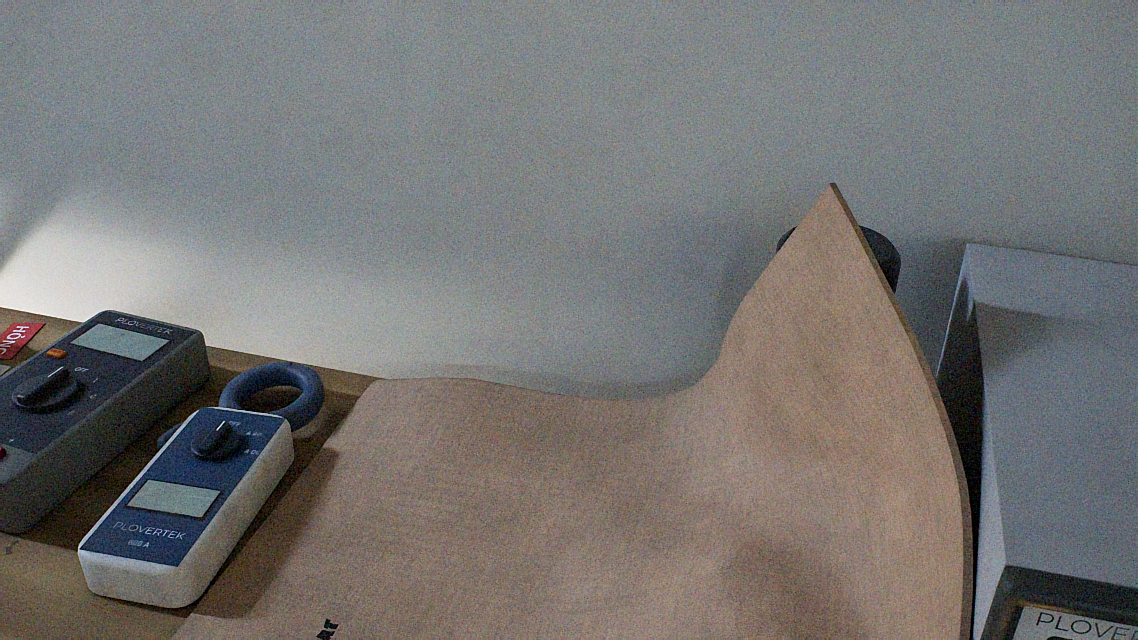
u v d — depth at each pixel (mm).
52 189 751
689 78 578
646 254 639
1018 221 564
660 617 467
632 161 612
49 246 780
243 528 562
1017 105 535
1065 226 558
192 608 518
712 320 648
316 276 720
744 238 615
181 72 670
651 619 469
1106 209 547
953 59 533
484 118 625
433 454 604
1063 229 559
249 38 644
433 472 594
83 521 573
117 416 615
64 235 770
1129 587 315
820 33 546
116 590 516
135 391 627
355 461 610
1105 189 542
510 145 629
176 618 512
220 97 671
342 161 668
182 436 598
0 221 782
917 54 537
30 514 561
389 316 719
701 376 671
